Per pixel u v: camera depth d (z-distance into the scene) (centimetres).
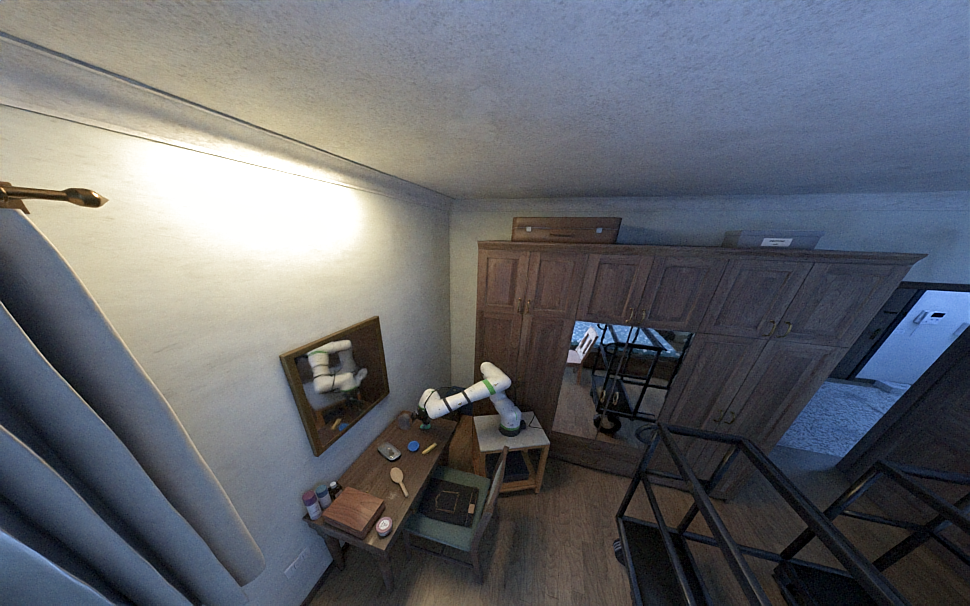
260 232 86.4
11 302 44.7
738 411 160.6
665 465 191.8
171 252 67.4
